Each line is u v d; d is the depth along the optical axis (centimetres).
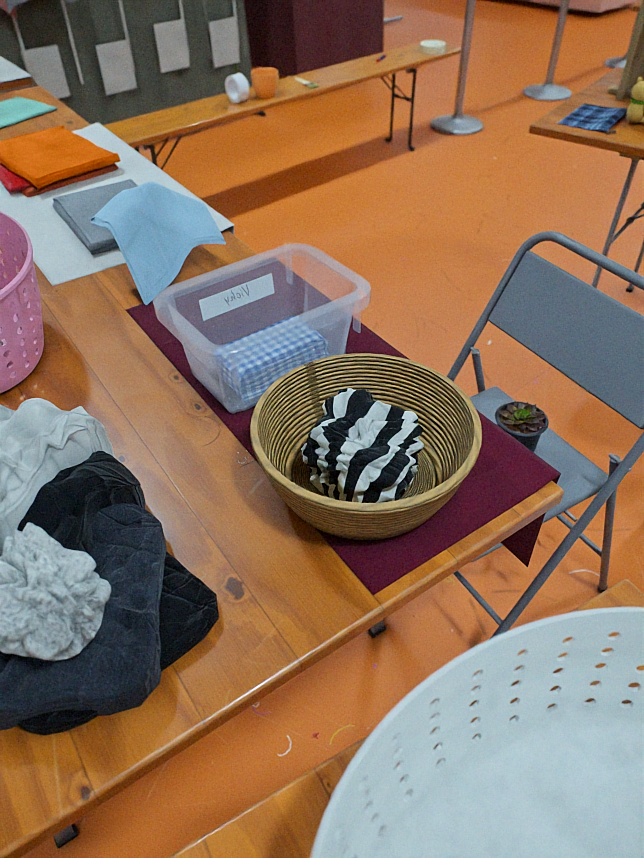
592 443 198.5
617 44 535.1
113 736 62.7
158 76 363.3
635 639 56.9
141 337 111.0
